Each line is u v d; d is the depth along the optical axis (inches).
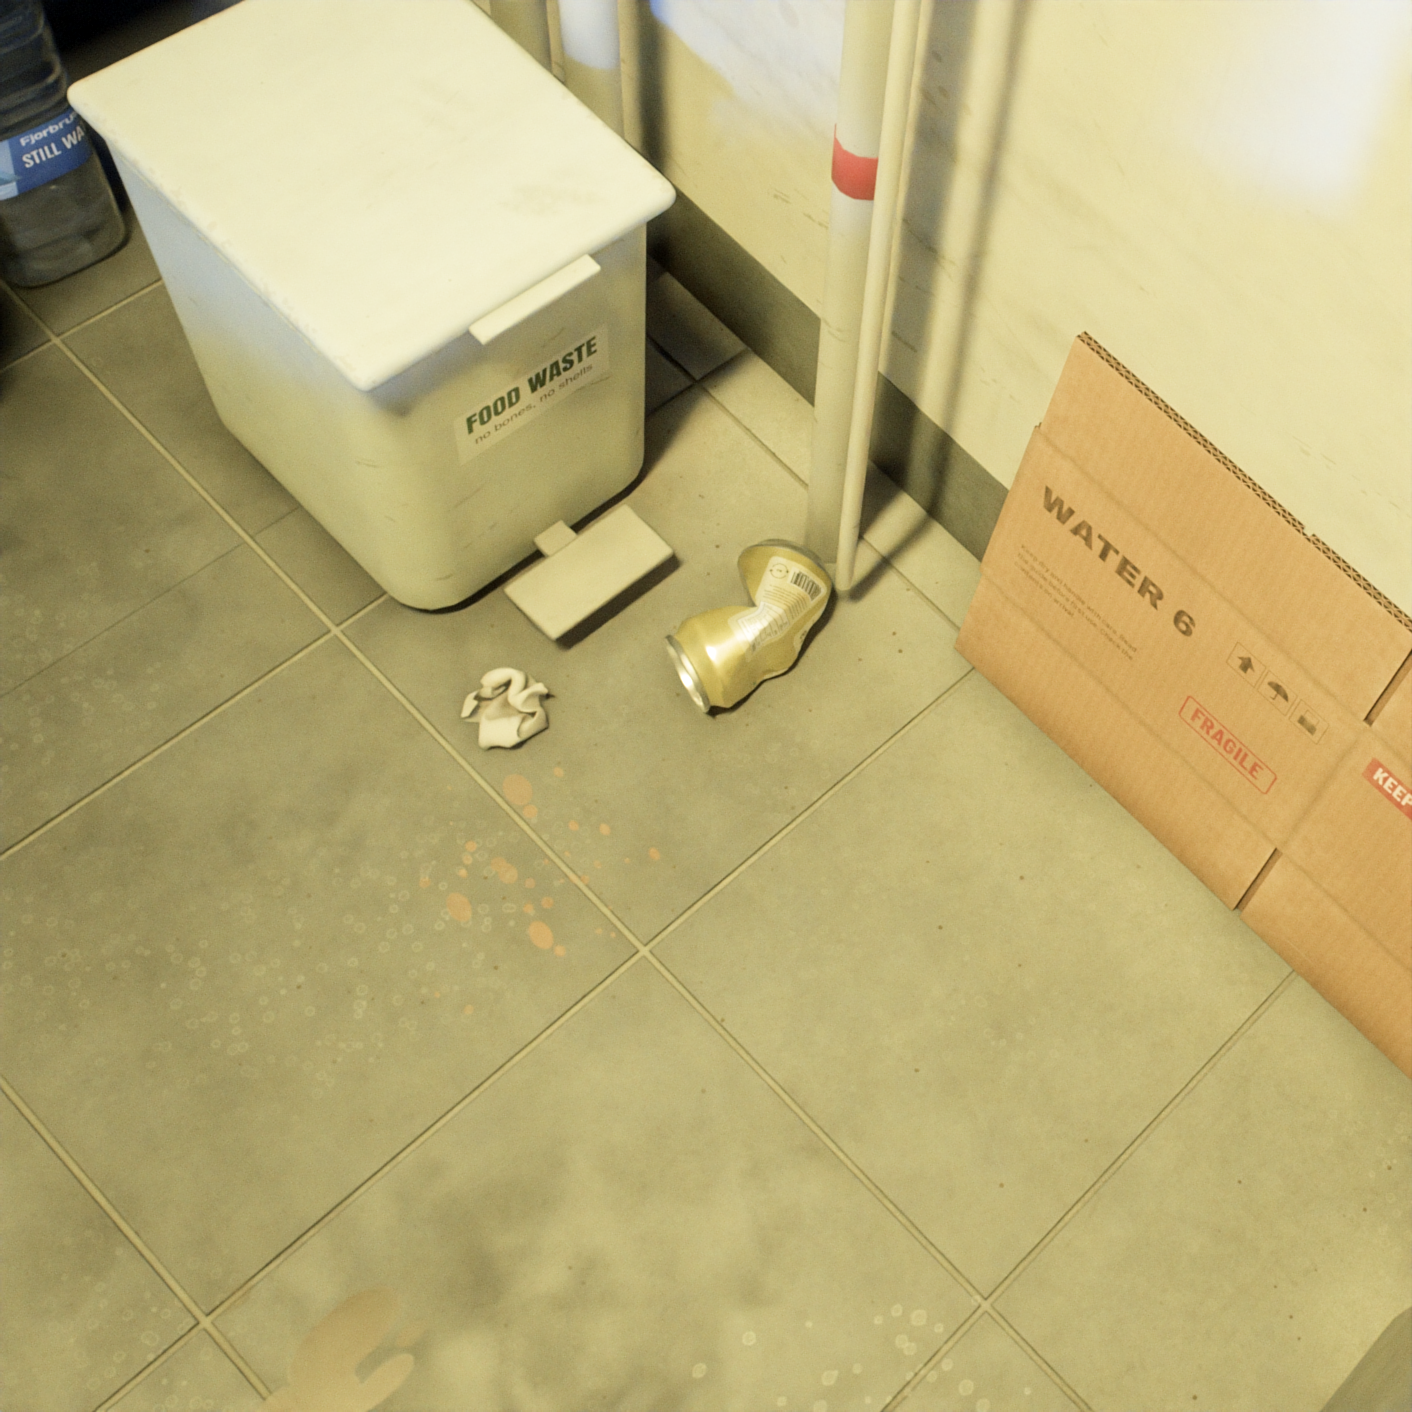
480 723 52.17
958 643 56.31
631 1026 49.56
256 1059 47.40
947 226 48.87
